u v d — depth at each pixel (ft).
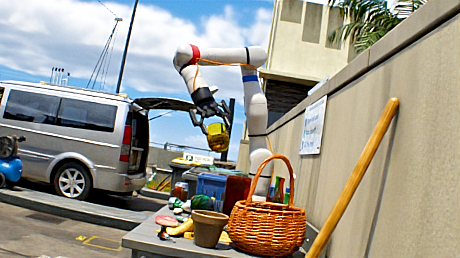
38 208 16.370
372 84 3.220
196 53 4.879
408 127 2.387
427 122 2.131
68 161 21.583
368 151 2.545
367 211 2.874
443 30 2.041
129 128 21.208
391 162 2.579
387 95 2.838
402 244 2.179
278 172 8.501
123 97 22.348
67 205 16.905
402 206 2.285
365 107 3.327
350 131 3.674
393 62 2.794
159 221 4.530
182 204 5.808
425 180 2.047
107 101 21.110
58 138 20.485
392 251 2.296
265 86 47.004
